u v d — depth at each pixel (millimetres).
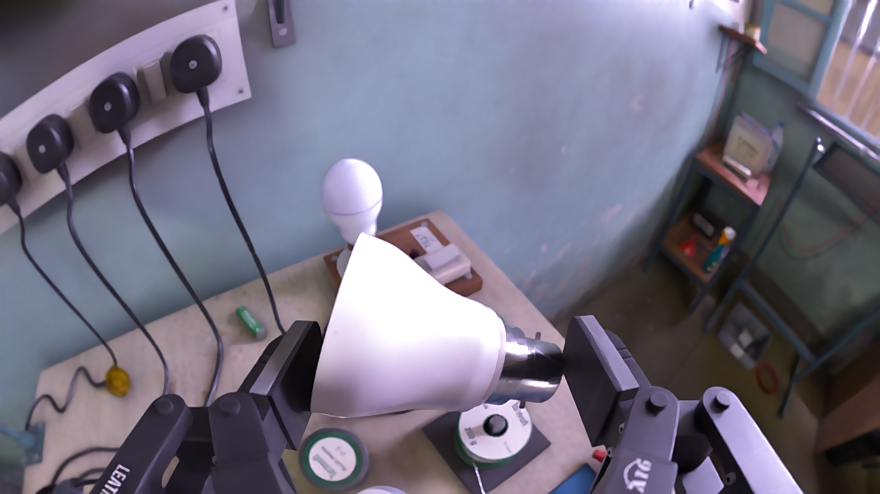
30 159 119
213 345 313
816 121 607
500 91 426
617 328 1157
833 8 347
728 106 1052
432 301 88
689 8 502
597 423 70
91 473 159
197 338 317
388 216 465
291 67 282
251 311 350
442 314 88
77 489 68
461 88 395
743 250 1242
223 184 236
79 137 161
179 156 269
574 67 460
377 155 398
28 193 142
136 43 155
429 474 229
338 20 274
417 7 301
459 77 383
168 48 175
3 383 191
